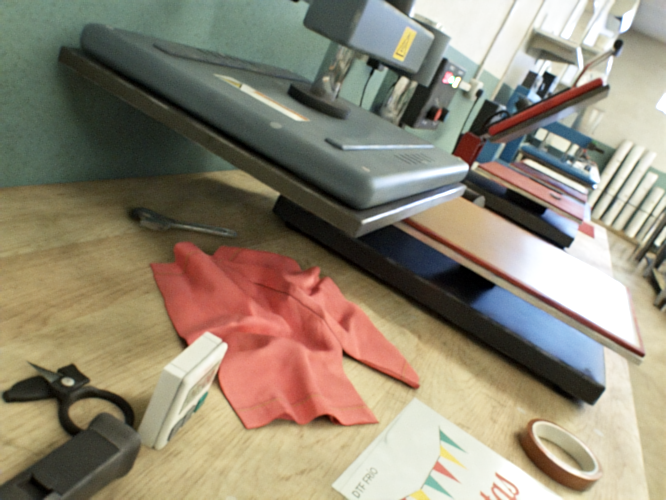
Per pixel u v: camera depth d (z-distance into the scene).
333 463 0.518
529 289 0.827
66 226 0.685
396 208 0.641
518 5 2.505
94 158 0.818
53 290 0.567
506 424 0.716
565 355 0.872
